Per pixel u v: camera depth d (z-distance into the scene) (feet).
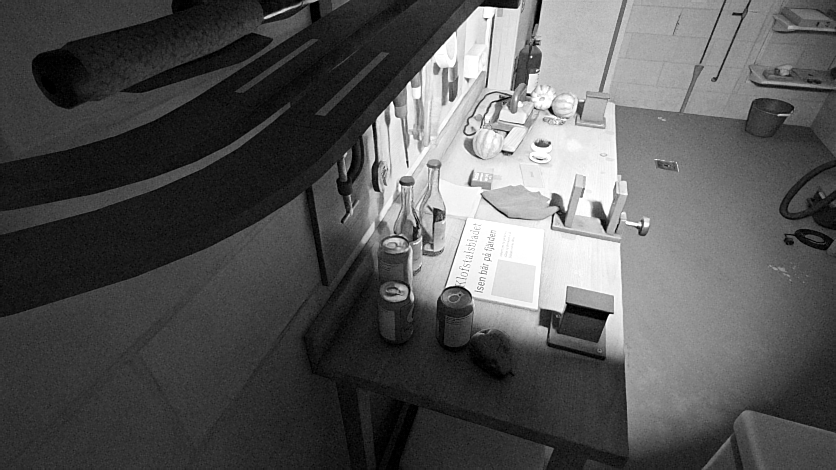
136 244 0.405
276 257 2.074
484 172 4.196
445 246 3.456
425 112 3.451
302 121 0.730
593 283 3.143
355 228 2.799
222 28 1.032
